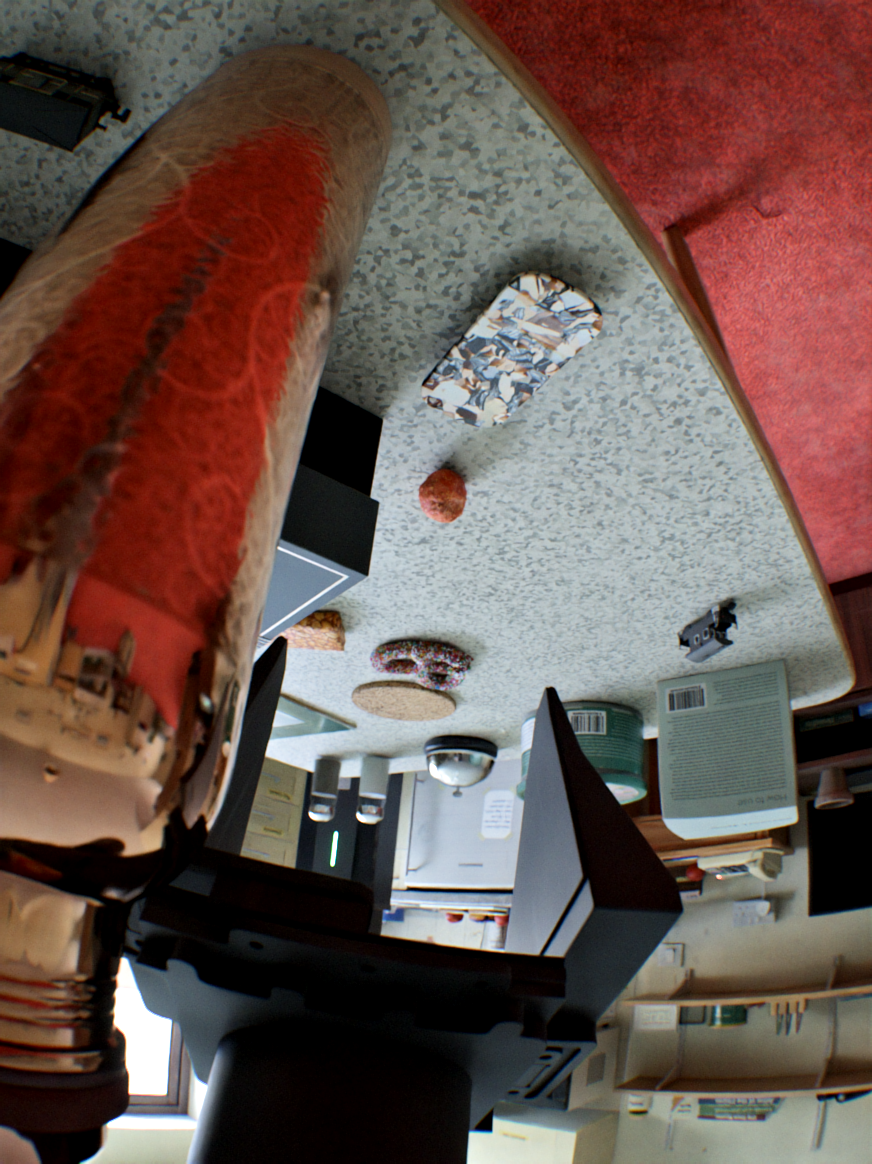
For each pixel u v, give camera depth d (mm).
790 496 341
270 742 851
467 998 107
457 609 471
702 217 863
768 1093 1309
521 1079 150
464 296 241
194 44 146
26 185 188
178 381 84
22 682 60
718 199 827
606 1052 1773
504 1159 1592
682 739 523
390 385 288
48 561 66
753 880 1873
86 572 68
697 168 787
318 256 118
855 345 1014
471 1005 109
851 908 1411
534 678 573
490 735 731
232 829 160
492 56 153
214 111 115
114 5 127
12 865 60
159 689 73
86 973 66
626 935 123
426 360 273
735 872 1721
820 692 564
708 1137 1474
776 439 1281
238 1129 87
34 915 61
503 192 198
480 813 1973
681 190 828
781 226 840
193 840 81
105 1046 66
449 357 252
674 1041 1754
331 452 281
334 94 138
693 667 529
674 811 500
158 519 77
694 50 612
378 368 279
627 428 297
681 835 559
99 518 71
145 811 70
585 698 608
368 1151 85
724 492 328
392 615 488
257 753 173
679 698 540
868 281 882
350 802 1623
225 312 93
